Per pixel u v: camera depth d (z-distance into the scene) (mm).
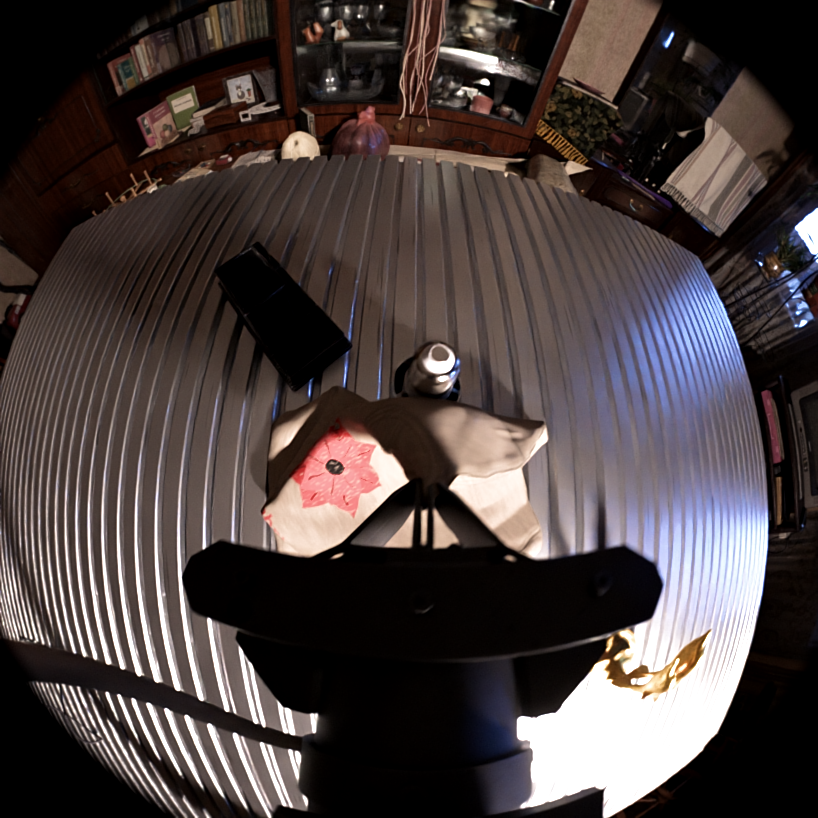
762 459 302
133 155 605
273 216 307
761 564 237
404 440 140
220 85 619
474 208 345
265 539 207
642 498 252
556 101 637
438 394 167
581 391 278
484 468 141
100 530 174
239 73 593
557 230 357
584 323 306
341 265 290
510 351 294
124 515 186
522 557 86
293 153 540
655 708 162
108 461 201
